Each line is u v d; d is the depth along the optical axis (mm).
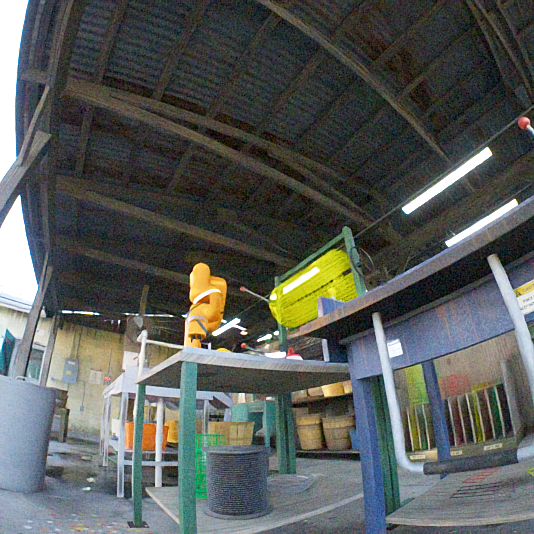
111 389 2471
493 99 2825
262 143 2952
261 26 1911
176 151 2971
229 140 3002
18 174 1514
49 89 1463
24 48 1334
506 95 2630
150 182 3300
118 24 1564
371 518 577
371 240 5387
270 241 4231
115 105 1959
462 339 564
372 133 3282
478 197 2847
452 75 2513
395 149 3599
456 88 2636
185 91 2330
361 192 4445
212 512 771
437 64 2334
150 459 3059
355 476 1944
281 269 5978
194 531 540
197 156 3119
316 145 3336
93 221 3636
